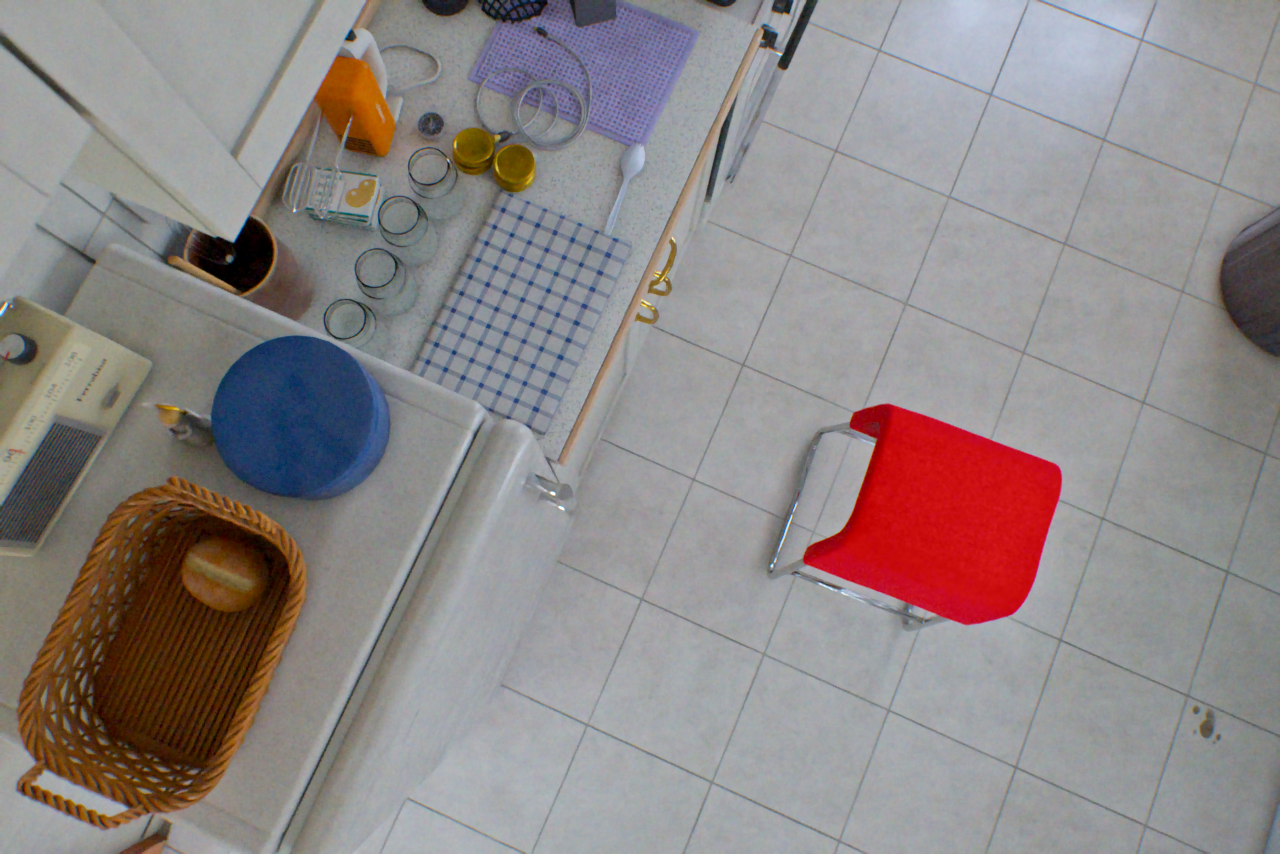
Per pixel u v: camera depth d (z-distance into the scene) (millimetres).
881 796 2077
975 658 2132
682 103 1400
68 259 1046
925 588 1590
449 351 1321
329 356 920
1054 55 2409
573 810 2068
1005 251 2311
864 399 2241
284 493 895
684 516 2188
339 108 1240
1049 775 2086
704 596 2155
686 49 1414
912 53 2408
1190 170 2352
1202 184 2346
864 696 2116
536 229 1356
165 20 597
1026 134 2368
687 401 2238
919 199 2335
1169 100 2387
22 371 838
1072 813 2072
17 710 843
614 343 1332
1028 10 2432
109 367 918
